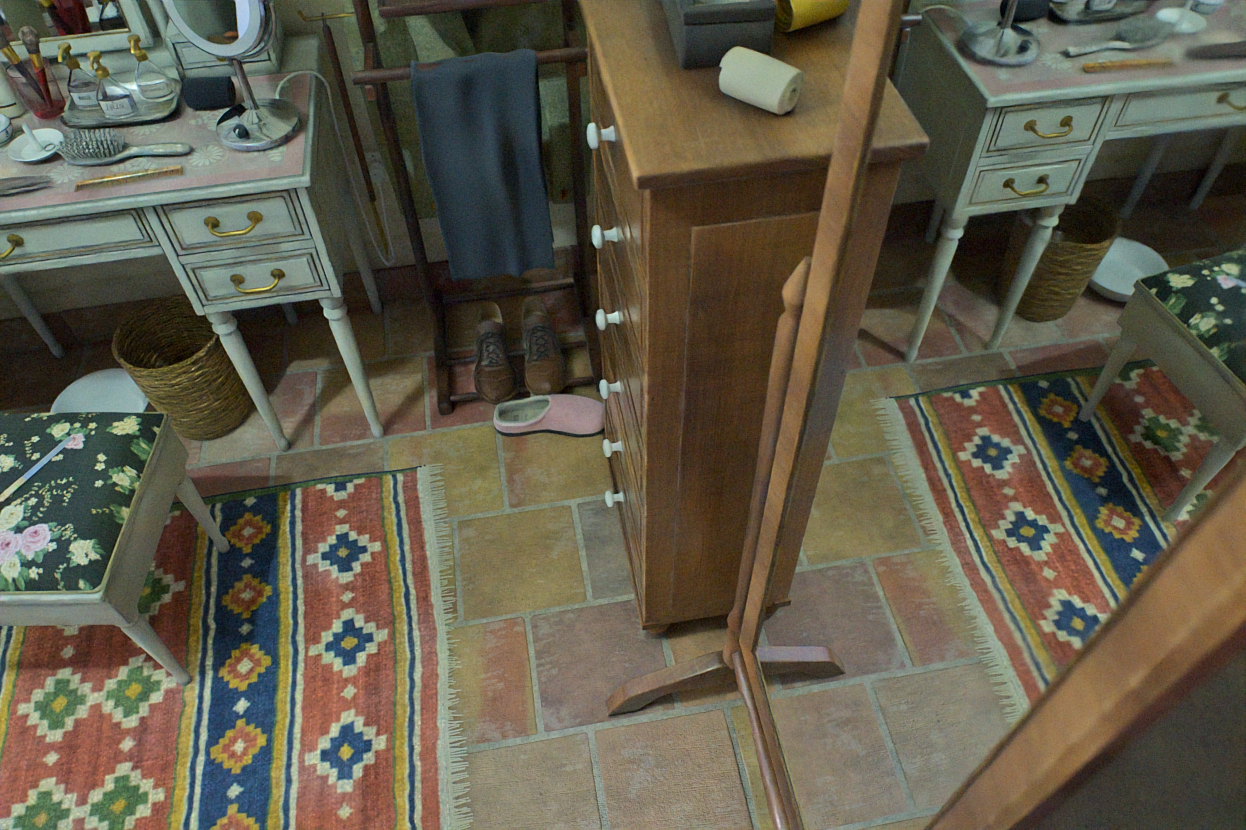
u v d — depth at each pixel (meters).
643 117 0.997
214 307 1.766
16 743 1.718
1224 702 0.808
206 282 1.716
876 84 0.697
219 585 1.925
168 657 1.700
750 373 1.228
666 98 1.020
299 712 1.750
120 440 1.590
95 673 1.805
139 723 1.740
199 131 1.656
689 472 1.382
